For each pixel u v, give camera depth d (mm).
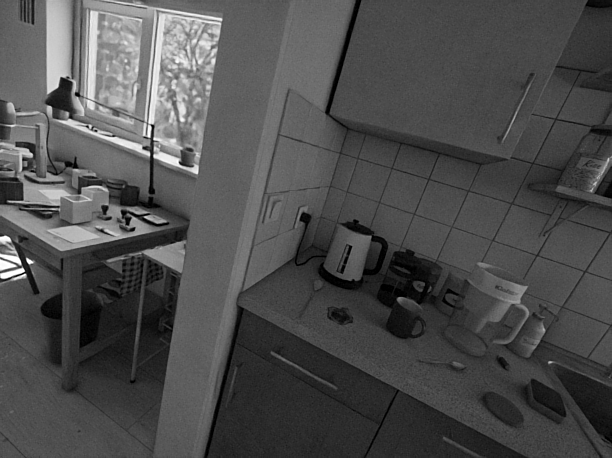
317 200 1148
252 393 875
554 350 997
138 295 1689
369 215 1207
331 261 1019
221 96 624
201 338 792
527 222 1002
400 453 720
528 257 1020
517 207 1004
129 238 1216
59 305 1427
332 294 939
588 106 885
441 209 1098
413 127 802
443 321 978
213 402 923
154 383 1412
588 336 998
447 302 1033
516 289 744
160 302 1685
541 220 985
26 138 2039
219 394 947
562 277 994
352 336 749
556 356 961
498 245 1049
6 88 2016
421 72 769
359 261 996
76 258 1077
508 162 990
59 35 1812
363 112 844
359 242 974
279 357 753
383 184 1162
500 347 917
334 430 784
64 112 1844
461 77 738
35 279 1864
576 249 964
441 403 632
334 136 1047
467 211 1066
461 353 819
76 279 1107
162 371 1487
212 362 797
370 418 733
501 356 838
